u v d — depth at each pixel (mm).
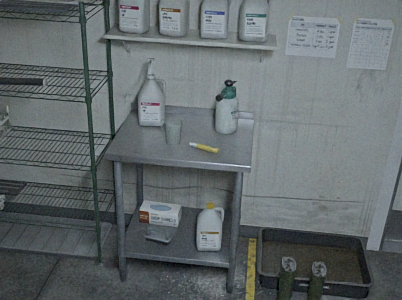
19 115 3282
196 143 2711
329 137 3105
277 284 3043
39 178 3492
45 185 3514
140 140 2776
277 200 3355
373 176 3193
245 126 2989
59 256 3264
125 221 3571
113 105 3136
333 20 2780
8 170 3491
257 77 2981
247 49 2911
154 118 2912
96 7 2673
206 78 3020
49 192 3537
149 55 2994
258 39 2685
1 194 3338
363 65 2874
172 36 2733
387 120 3012
